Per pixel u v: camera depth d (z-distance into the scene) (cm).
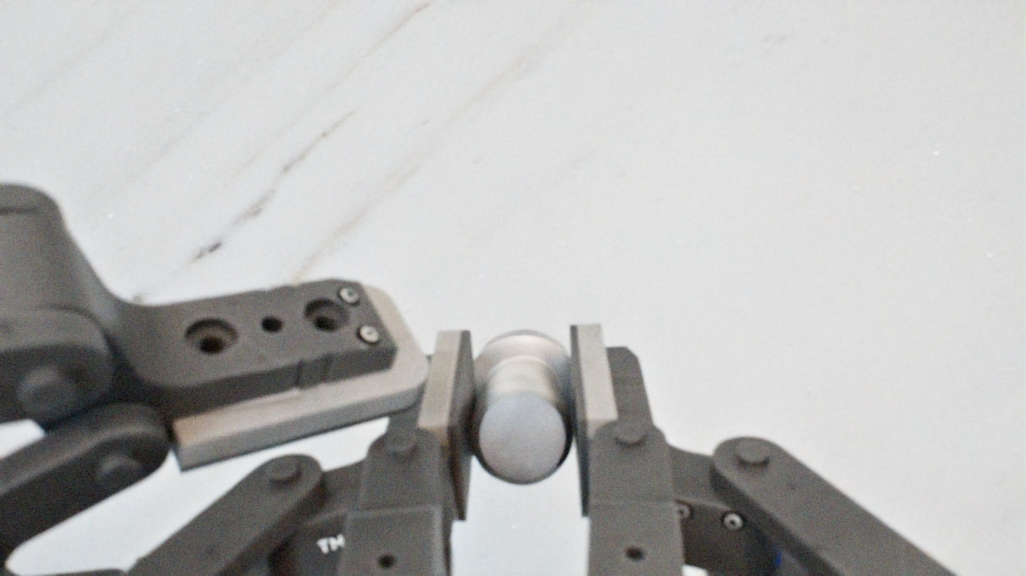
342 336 11.1
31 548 47.8
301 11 51.4
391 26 50.2
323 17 51.1
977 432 40.4
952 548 39.7
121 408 9.3
